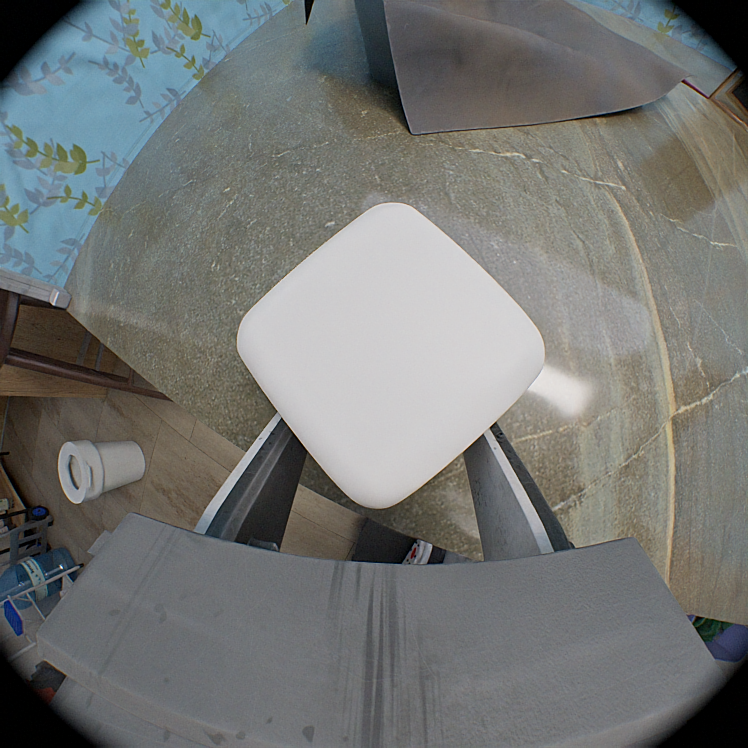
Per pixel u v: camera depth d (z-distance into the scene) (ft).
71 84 0.399
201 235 0.607
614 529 0.416
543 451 0.459
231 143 0.647
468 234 0.523
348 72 0.640
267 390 0.253
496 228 0.518
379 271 0.244
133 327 0.604
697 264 0.447
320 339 0.243
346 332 0.241
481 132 0.553
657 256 0.465
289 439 0.263
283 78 0.674
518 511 0.170
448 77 0.475
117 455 2.682
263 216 0.587
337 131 0.600
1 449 3.796
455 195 0.537
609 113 0.522
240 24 0.713
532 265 0.501
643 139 0.500
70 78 0.387
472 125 0.549
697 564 0.363
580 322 0.477
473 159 0.545
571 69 0.431
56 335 2.302
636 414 0.439
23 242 0.501
